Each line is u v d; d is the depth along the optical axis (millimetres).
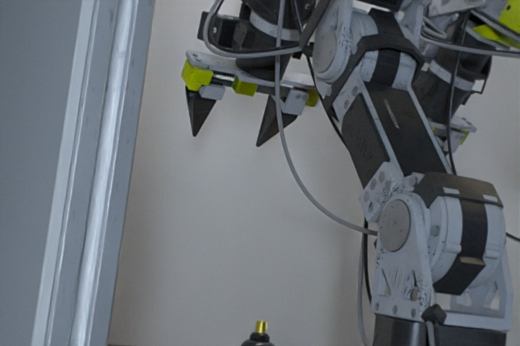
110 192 432
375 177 703
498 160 1535
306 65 1507
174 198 1379
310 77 1050
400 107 764
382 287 676
